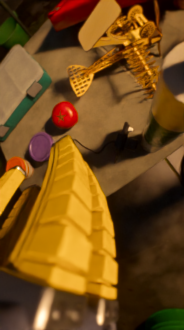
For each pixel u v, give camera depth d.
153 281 0.963
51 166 0.080
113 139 0.289
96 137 0.304
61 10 0.236
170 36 0.232
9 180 0.113
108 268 0.050
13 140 0.403
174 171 0.913
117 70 0.280
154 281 0.960
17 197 1.489
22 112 0.364
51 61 0.346
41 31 0.361
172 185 0.916
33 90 0.316
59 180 0.058
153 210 0.969
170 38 0.233
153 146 0.196
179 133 0.111
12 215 0.117
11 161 0.339
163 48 0.240
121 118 0.282
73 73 0.287
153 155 0.260
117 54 0.248
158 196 0.955
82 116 0.315
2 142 0.424
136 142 0.243
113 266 0.055
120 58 0.246
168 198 0.928
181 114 0.075
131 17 0.189
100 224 0.065
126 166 0.281
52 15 0.251
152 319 0.917
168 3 0.225
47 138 0.292
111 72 0.285
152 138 0.162
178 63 0.063
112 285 1.094
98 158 0.303
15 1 1.534
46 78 0.320
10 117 0.351
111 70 0.285
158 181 0.953
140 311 0.997
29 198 0.129
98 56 0.295
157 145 0.181
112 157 0.291
